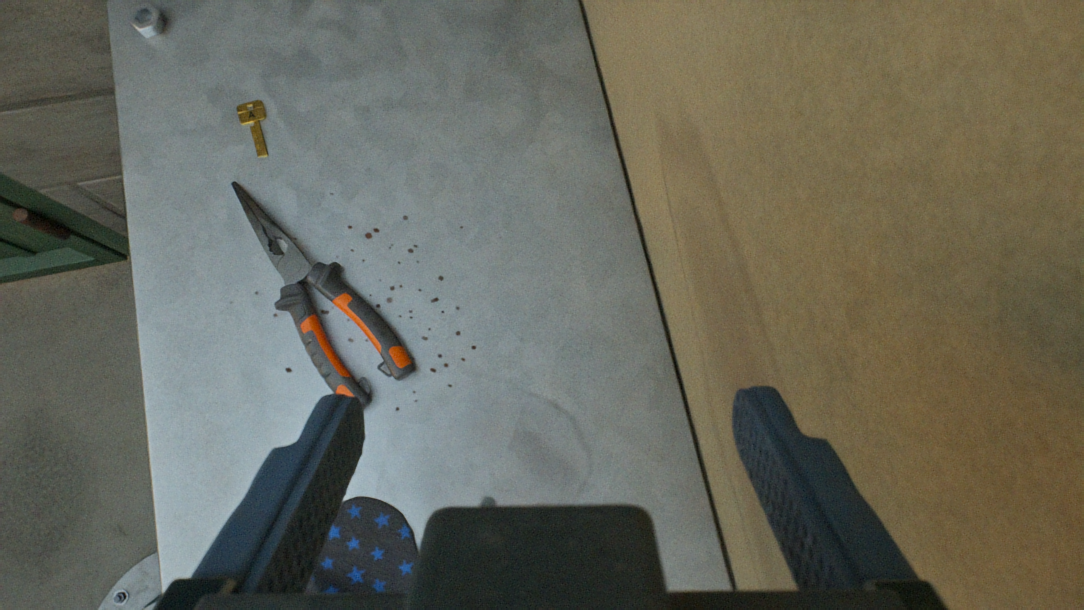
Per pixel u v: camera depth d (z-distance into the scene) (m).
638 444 0.542
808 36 0.279
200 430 0.528
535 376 0.550
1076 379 0.185
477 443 0.536
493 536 0.084
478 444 0.536
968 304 0.220
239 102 0.591
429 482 0.528
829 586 0.123
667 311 0.565
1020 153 0.188
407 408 0.540
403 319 0.555
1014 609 0.227
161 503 0.515
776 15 0.301
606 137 0.601
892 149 0.242
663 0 0.432
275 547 0.131
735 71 0.352
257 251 0.562
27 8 0.602
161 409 0.530
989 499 0.228
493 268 0.569
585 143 0.598
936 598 0.111
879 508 0.298
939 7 0.207
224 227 0.565
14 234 1.125
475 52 0.613
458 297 0.562
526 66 0.613
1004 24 0.185
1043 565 0.210
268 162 0.580
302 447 0.159
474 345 0.554
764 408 0.169
